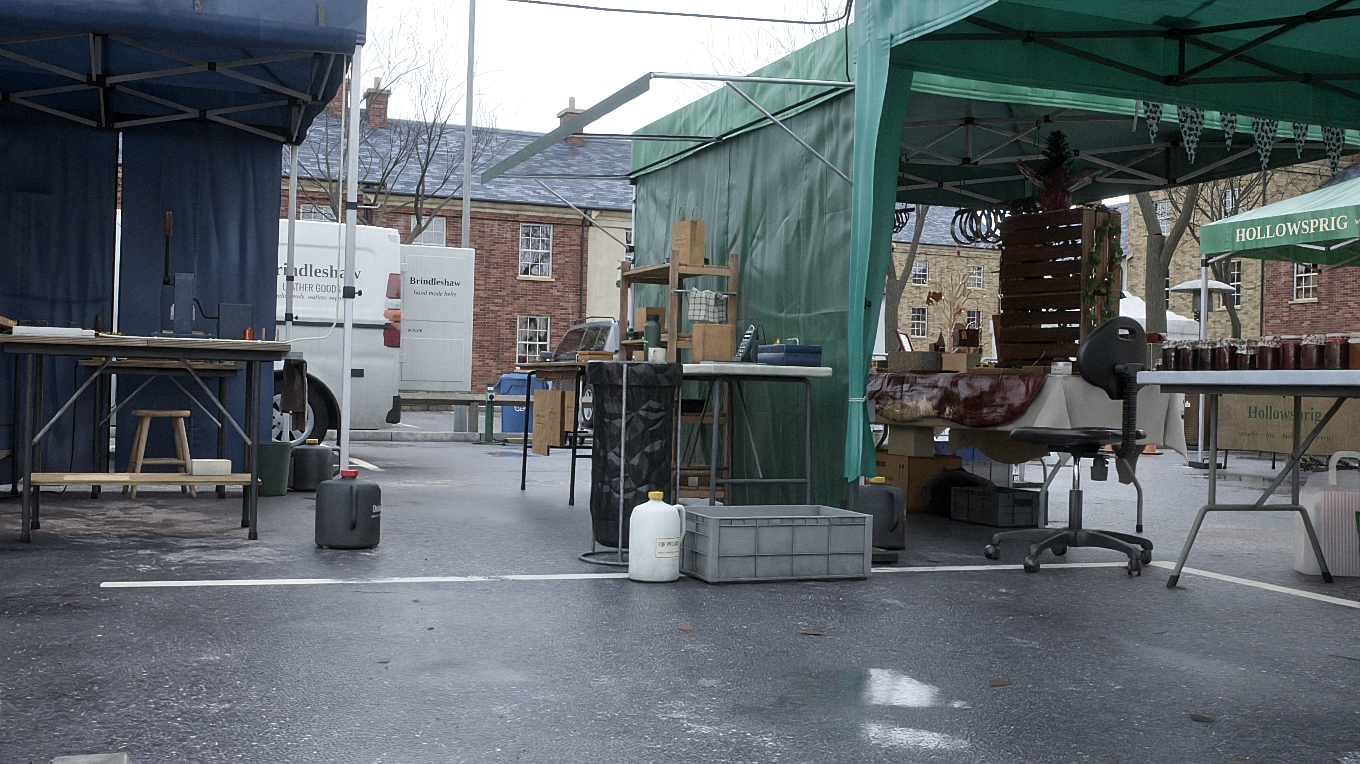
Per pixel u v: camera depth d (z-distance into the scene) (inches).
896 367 291.69
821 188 239.94
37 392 212.40
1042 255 258.19
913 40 205.80
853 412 202.13
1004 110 346.73
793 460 246.68
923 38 206.43
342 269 406.37
